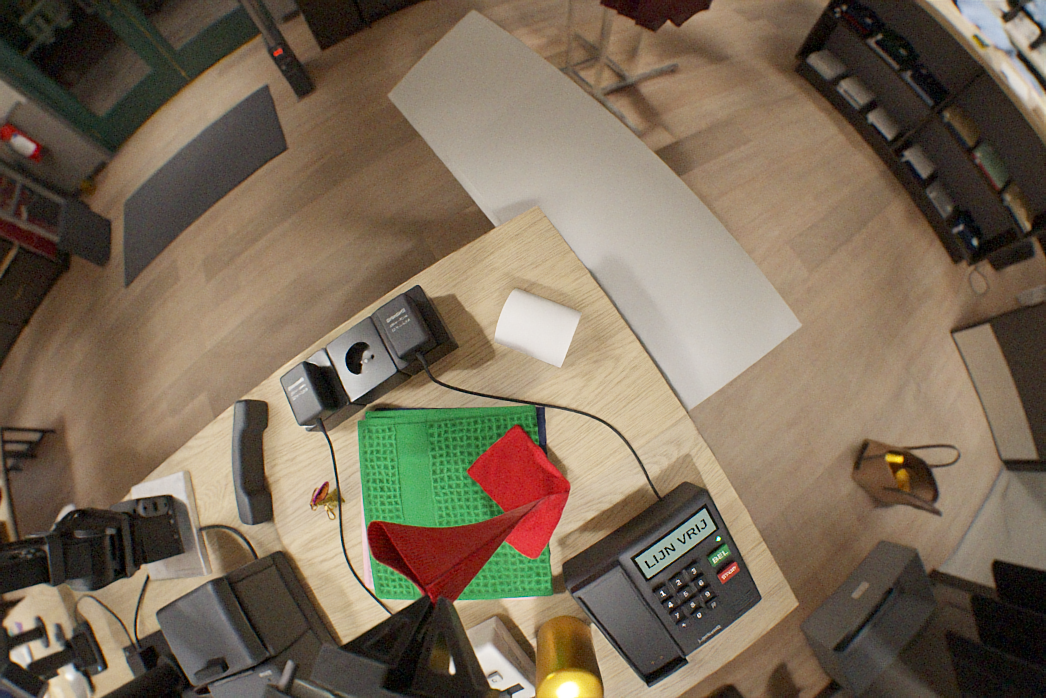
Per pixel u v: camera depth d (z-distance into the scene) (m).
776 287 1.439
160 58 1.600
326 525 0.394
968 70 0.931
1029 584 0.444
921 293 1.425
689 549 0.334
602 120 0.652
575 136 0.674
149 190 1.692
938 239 1.496
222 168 1.672
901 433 1.283
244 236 1.561
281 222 1.566
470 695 0.110
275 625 0.294
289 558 0.384
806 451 1.292
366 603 0.373
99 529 0.237
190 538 0.372
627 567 0.328
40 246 1.348
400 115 1.680
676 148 1.597
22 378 1.447
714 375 0.611
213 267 1.532
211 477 0.405
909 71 1.120
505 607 0.372
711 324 0.609
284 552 0.385
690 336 0.623
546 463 0.382
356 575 0.378
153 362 1.434
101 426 1.364
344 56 1.836
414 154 1.616
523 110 0.710
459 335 0.439
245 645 0.244
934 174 1.466
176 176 1.694
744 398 1.346
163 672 0.299
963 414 1.279
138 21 1.256
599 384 0.424
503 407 0.405
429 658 0.122
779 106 1.678
